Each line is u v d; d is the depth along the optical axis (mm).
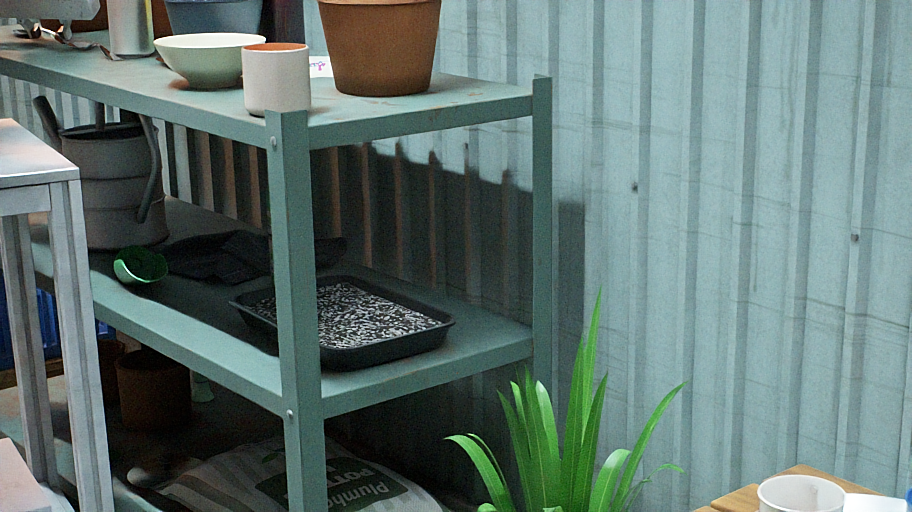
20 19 2353
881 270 1629
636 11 1817
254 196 2668
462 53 2098
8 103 3484
